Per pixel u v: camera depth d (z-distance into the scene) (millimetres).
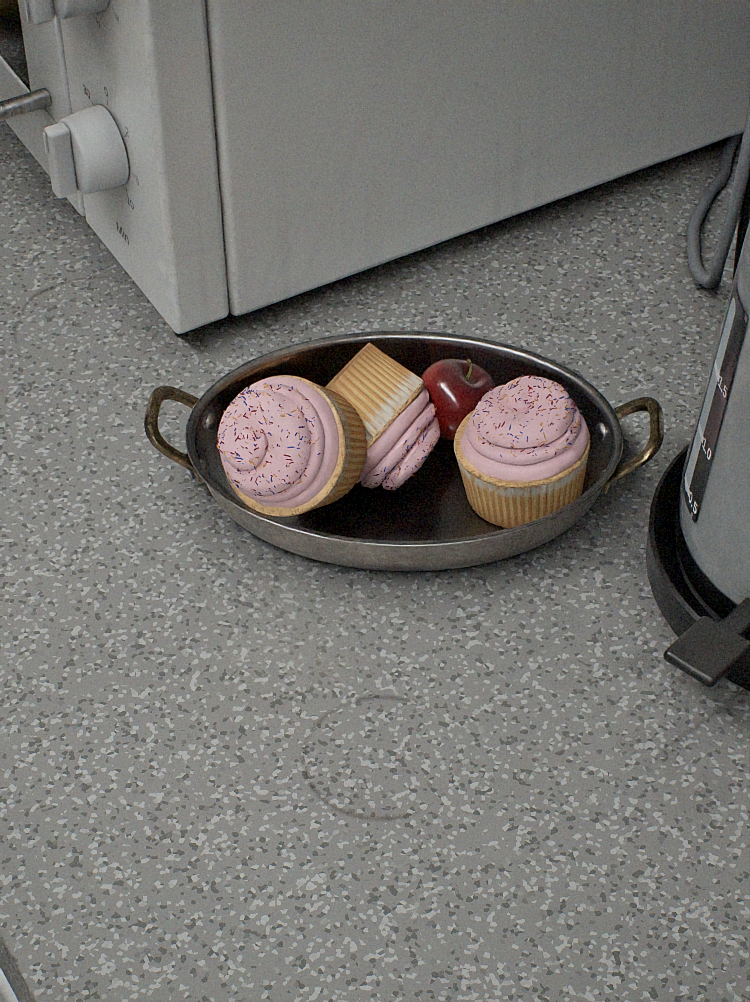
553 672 949
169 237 1050
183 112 1008
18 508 1027
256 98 1023
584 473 1008
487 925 855
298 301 1134
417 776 909
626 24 1115
